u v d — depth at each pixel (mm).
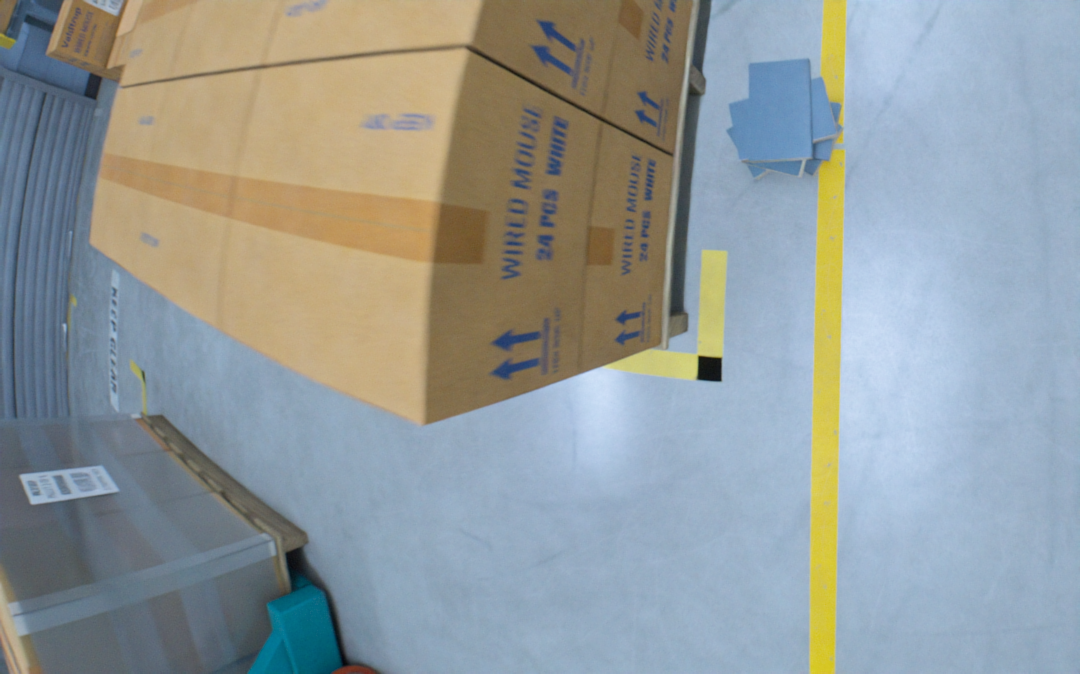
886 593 732
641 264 726
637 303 706
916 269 892
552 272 505
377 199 350
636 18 712
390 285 329
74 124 1133
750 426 833
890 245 907
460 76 376
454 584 736
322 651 567
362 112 374
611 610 731
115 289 966
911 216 918
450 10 394
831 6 1039
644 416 844
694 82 941
